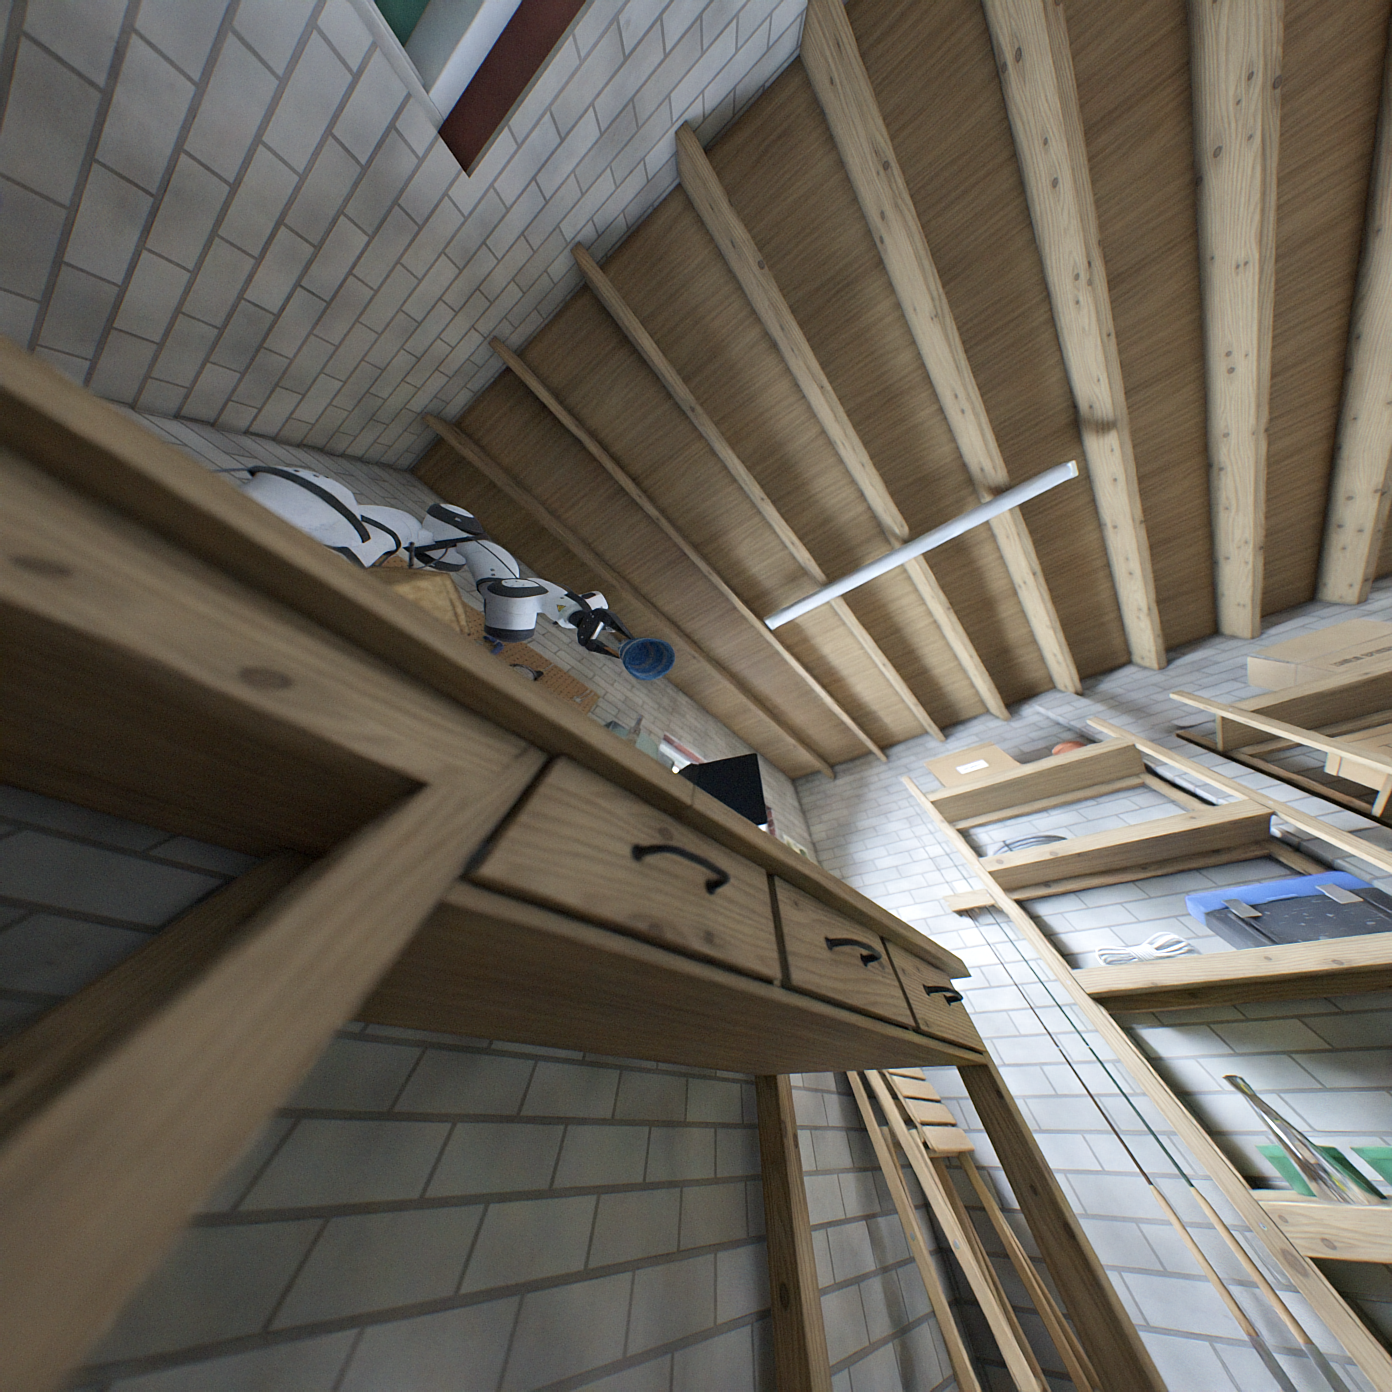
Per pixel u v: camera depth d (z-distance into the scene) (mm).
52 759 382
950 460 1533
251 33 520
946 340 1204
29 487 203
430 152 732
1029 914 1468
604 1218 553
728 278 1212
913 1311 817
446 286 980
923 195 1102
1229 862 1285
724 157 1062
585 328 1290
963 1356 688
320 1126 429
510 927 251
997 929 1481
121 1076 122
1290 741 1447
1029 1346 809
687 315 1268
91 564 201
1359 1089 878
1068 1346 782
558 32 696
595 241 1109
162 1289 322
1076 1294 496
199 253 678
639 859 345
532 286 1124
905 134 1035
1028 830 1722
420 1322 398
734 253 1121
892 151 974
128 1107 120
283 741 233
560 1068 631
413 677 309
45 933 384
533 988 357
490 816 278
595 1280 507
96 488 220
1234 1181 697
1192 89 985
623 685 1773
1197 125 1016
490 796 289
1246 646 1900
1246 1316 756
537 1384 425
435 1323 403
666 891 347
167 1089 126
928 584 1737
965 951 1477
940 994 718
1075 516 1668
